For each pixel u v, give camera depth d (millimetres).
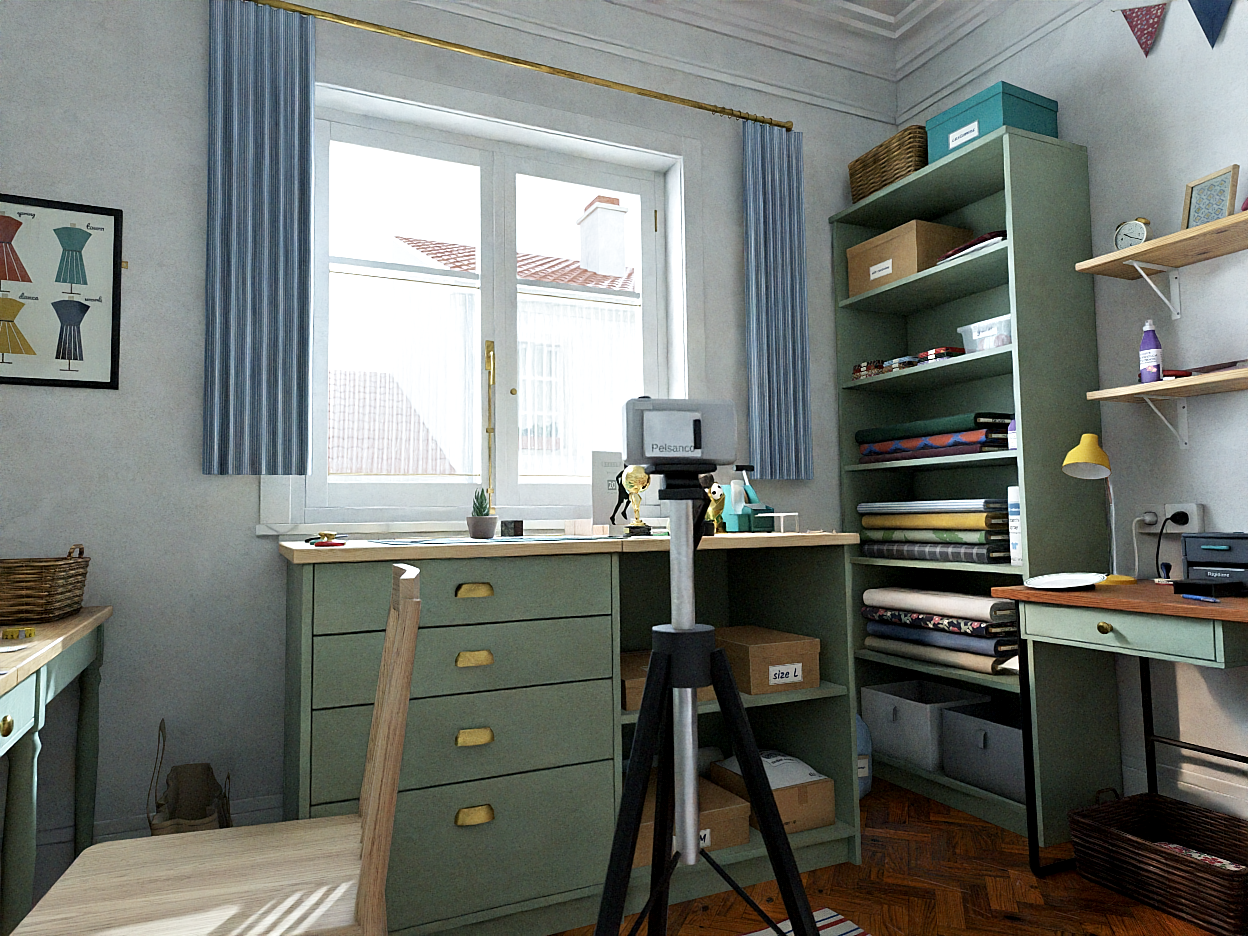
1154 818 2273
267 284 2220
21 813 1381
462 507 2616
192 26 2265
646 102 2872
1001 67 2926
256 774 2205
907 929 1862
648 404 745
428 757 1738
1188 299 2338
